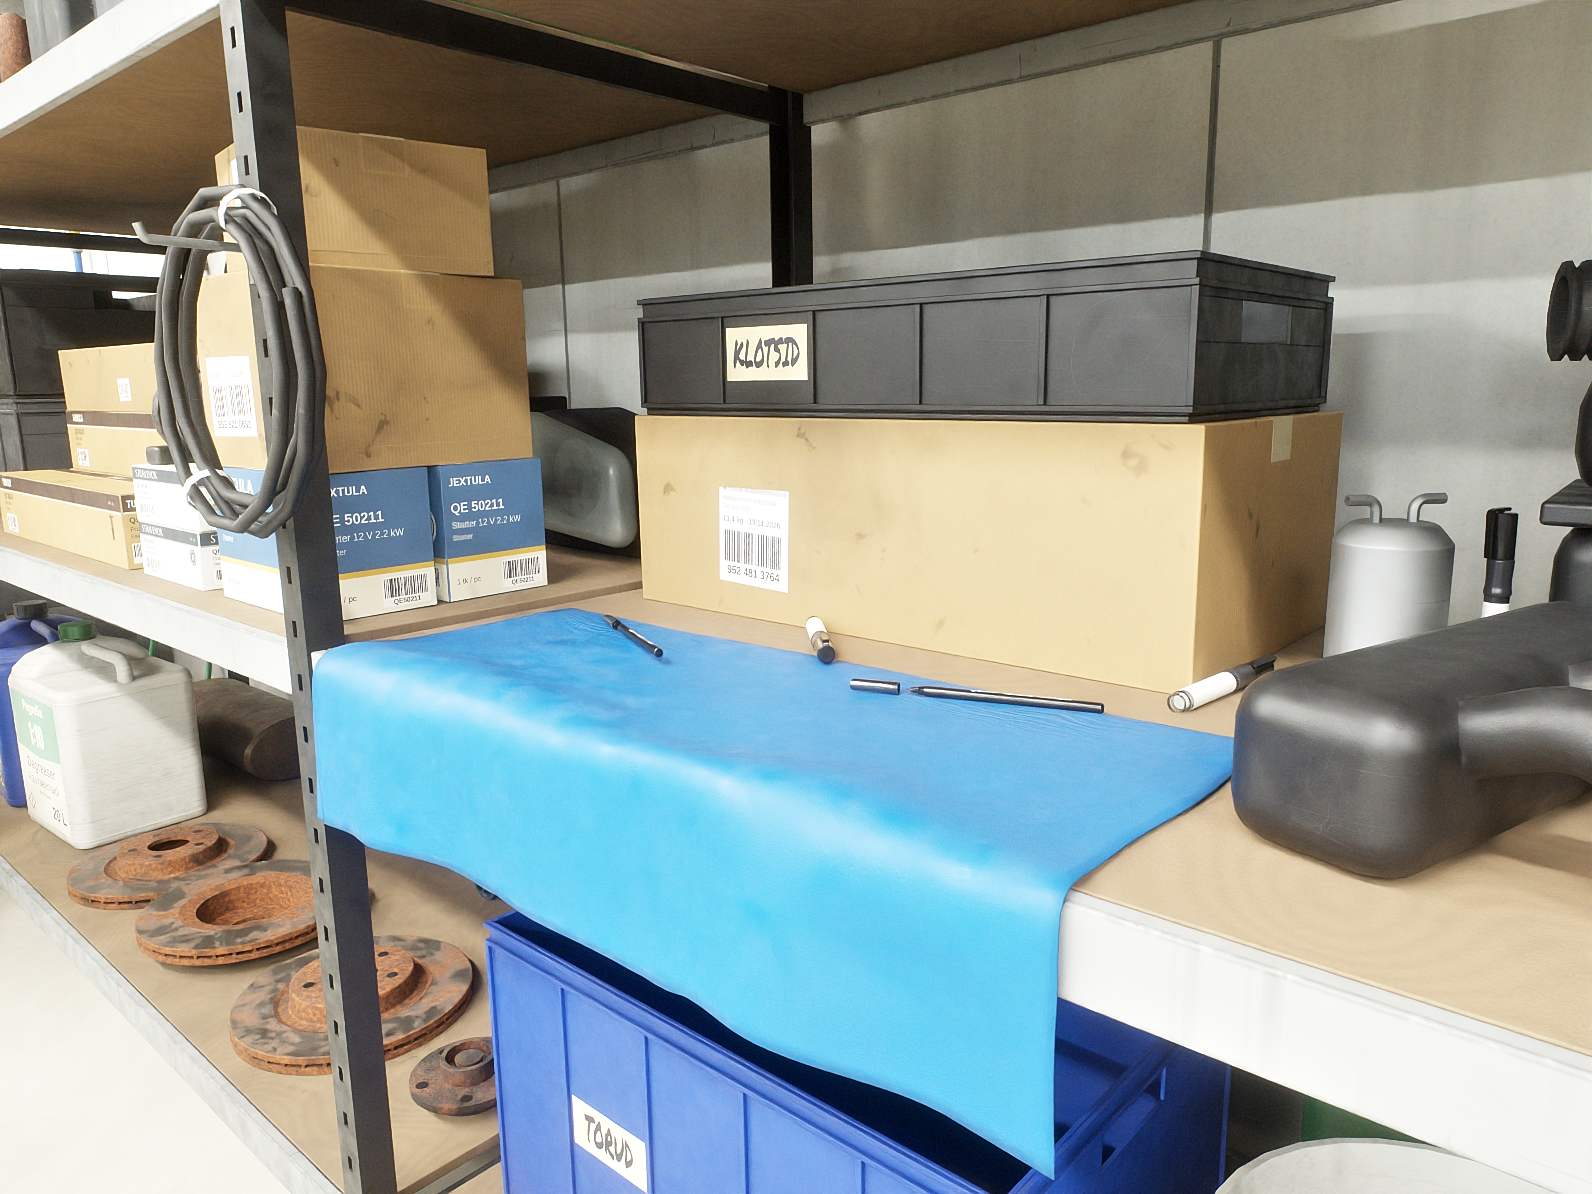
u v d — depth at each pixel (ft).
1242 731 1.807
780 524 3.484
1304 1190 2.601
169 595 4.182
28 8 4.469
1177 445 2.595
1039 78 4.252
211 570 4.261
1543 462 3.362
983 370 2.930
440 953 5.316
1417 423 3.572
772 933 1.975
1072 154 4.210
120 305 8.323
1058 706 2.565
